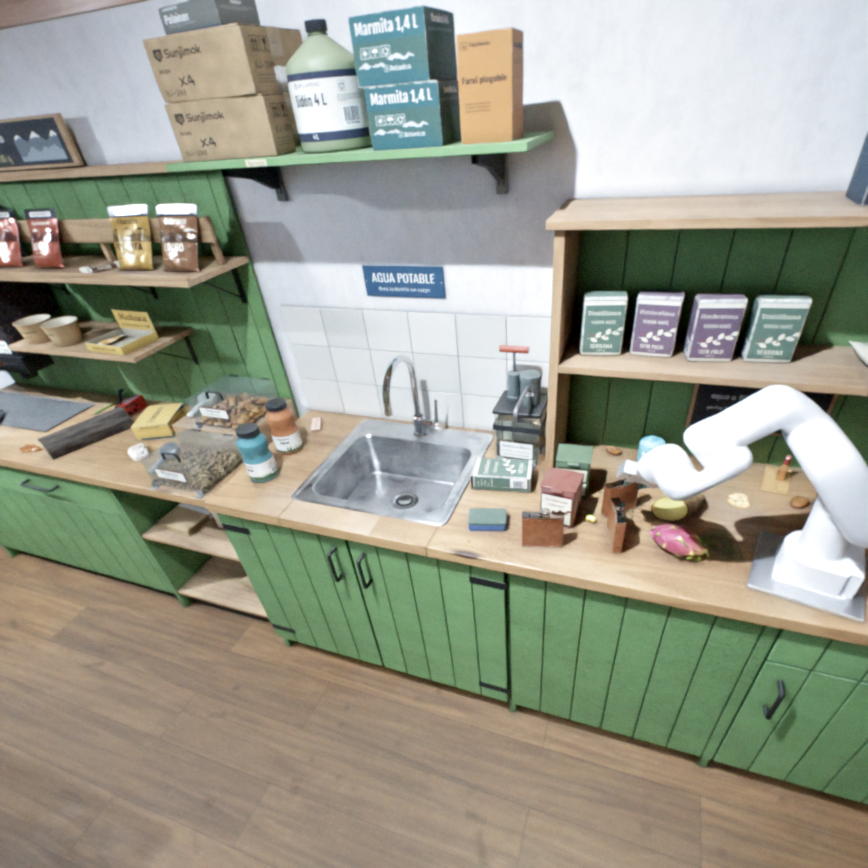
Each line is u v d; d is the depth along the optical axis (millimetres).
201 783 1711
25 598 2463
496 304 1524
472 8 1133
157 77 1210
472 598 1465
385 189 1430
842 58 996
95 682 2057
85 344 1824
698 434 1000
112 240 1683
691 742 1540
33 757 1825
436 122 1053
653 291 1258
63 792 1720
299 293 1731
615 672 1452
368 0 1186
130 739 1853
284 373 1955
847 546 1086
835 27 975
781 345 1201
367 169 1413
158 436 2021
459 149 1062
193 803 1662
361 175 1428
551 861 1466
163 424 1996
